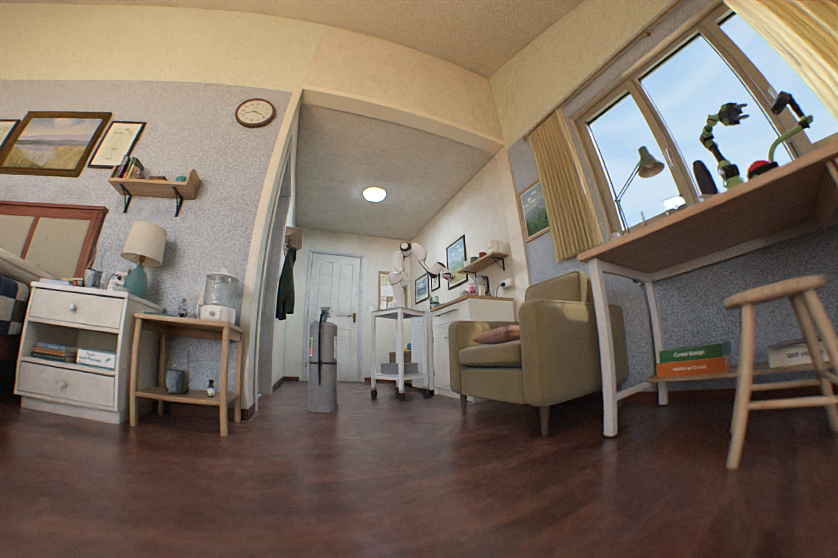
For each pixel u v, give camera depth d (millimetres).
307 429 1211
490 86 2953
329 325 1837
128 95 1243
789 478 249
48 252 849
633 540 296
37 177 863
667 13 951
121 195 1158
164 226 1265
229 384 1248
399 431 1261
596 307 996
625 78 1427
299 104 1952
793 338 603
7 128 739
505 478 669
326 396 1703
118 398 726
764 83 647
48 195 900
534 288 1862
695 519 282
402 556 356
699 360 827
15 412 439
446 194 3623
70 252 920
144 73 1319
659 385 1118
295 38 1994
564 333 1132
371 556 353
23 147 805
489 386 1361
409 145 2693
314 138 2481
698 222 669
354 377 4105
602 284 999
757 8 523
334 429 1254
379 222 4349
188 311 1241
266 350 2307
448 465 807
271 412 1507
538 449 872
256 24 1858
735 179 749
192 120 1452
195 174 1318
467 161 2956
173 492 419
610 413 864
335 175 3112
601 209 1675
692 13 841
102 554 179
